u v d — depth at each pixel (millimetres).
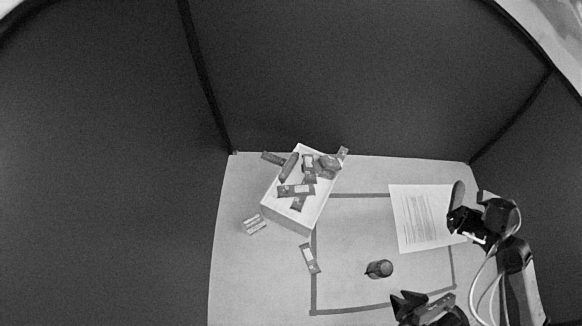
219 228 667
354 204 735
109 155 204
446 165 853
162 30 267
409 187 779
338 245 655
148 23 220
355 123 677
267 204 590
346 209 724
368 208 728
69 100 115
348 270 610
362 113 632
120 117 219
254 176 780
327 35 400
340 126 694
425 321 279
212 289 555
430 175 816
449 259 612
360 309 538
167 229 365
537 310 112
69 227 123
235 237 654
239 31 386
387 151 820
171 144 385
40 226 77
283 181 604
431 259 618
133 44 205
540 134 369
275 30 390
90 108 154
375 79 506
